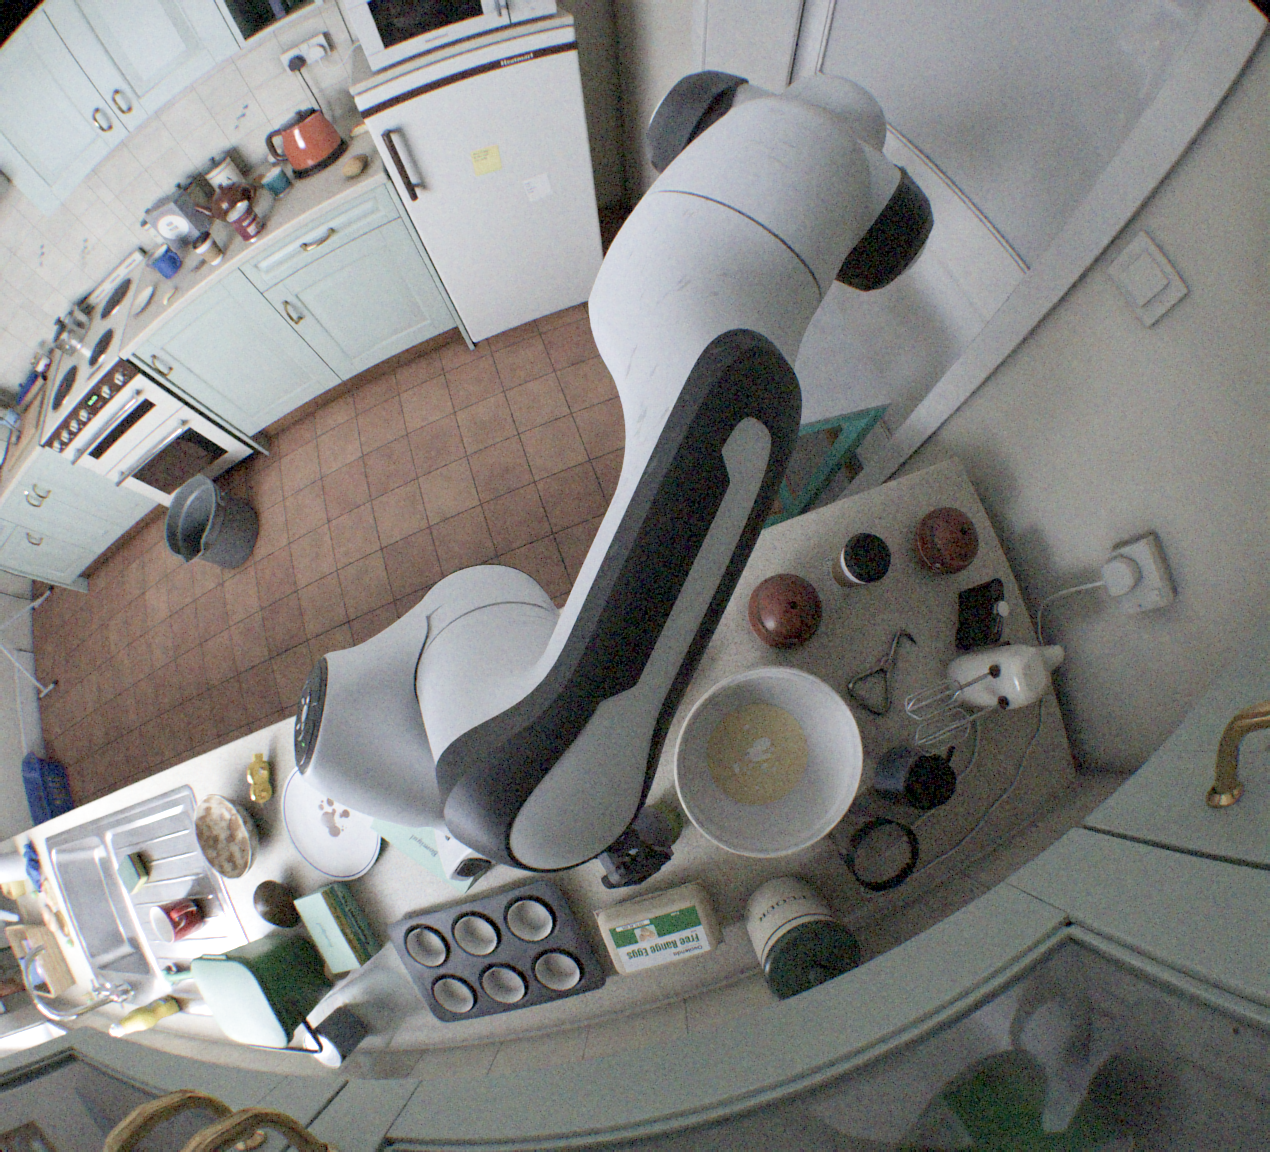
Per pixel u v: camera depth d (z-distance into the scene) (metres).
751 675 0.621
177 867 0.668
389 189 1.021
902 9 0.488
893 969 0.164
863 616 0.726
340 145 0.961
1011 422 0.669
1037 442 0.630
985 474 0.784
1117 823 0.161
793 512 1.435
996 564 0.734
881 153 0.270
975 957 0.144
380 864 0.675
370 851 0.666
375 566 1.699
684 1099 0.131
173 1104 0.072
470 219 1.230
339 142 0.950
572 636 0.191
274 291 1.141
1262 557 0.289
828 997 0.166
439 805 0.275
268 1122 0.088
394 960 0.645
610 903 0.664
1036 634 0.780
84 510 1.323
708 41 0.771
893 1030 0.129
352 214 1.050
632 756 0.209
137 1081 0.108
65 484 1.139
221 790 0.694
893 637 0.719
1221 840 0.097
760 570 0.741
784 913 0.548
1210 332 0.267
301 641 1.659
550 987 0.610
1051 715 0.689
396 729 0.257
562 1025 0.625
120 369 0.956
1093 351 0.454
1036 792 0.668
